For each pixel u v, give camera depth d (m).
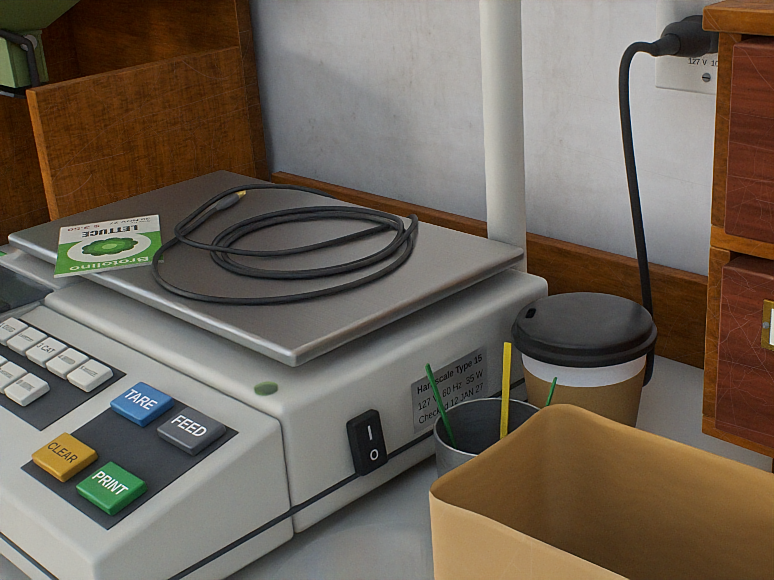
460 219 0.977
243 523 0.616
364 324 0.669
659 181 0.845
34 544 0.604
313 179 1.121
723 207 0.559
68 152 1.008
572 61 0.868
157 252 0.785
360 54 1.040
